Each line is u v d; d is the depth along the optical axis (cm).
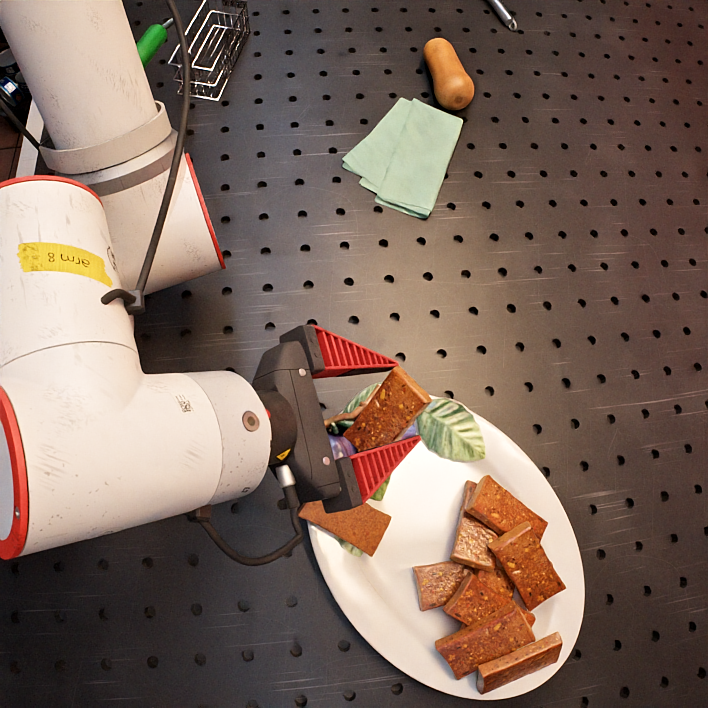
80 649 48.6
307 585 52.5
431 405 56.7
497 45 80.6
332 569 50.8
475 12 83.2
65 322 23.1
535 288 65.6
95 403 22.3
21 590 50.0
